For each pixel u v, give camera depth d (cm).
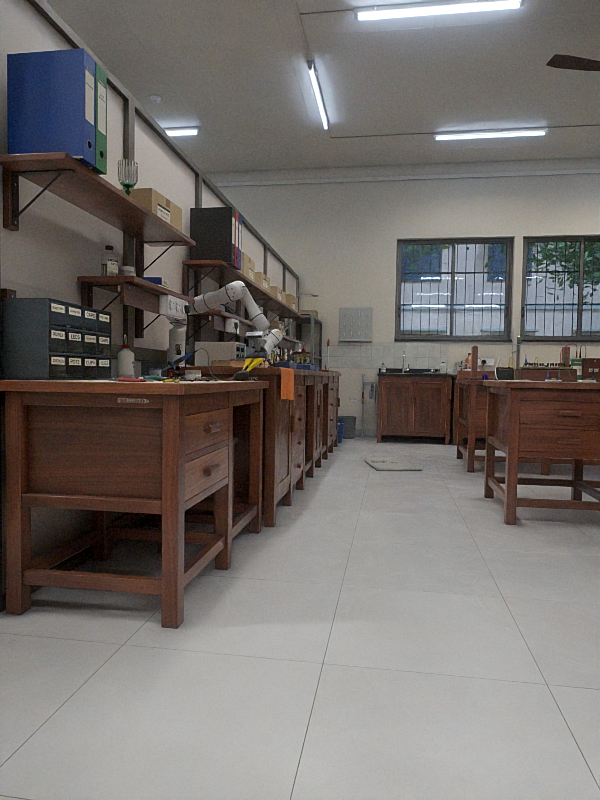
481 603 201.6
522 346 720.9
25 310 183.2
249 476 285.0
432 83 529.7
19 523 184.2
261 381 273.5
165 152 318.5
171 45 475.5
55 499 182.6
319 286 757.5
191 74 520.9
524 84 528.7
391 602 201.2
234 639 171.0
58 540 223.8
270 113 595.8
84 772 113.1
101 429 182.9
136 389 173.7
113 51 485.8
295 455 361.9
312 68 500.5
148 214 235.7
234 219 350.6
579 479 370.8
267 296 473.6
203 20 441.2
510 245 731.1
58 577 184.1
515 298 720.0
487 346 727.4
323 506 348.0
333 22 441.0
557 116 591.7
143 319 288.4
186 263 339.8
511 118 598.0
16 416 183.0
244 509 287.3
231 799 106.5
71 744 121.5
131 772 113.3
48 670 151.5
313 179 750.9
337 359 756.9
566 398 305.1
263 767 115.4
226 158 721.3
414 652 164.8
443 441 718.6
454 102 565.4
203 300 296.9
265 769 114.8
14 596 185.5
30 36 199.8
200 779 111.7
